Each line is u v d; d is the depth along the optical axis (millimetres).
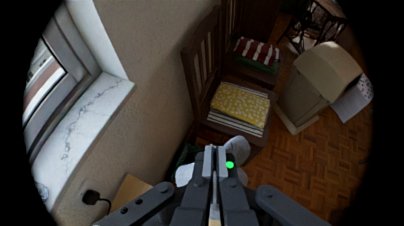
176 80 718
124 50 358
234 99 960
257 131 900
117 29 315
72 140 324
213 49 886
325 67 915
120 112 424
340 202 1089
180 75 743
